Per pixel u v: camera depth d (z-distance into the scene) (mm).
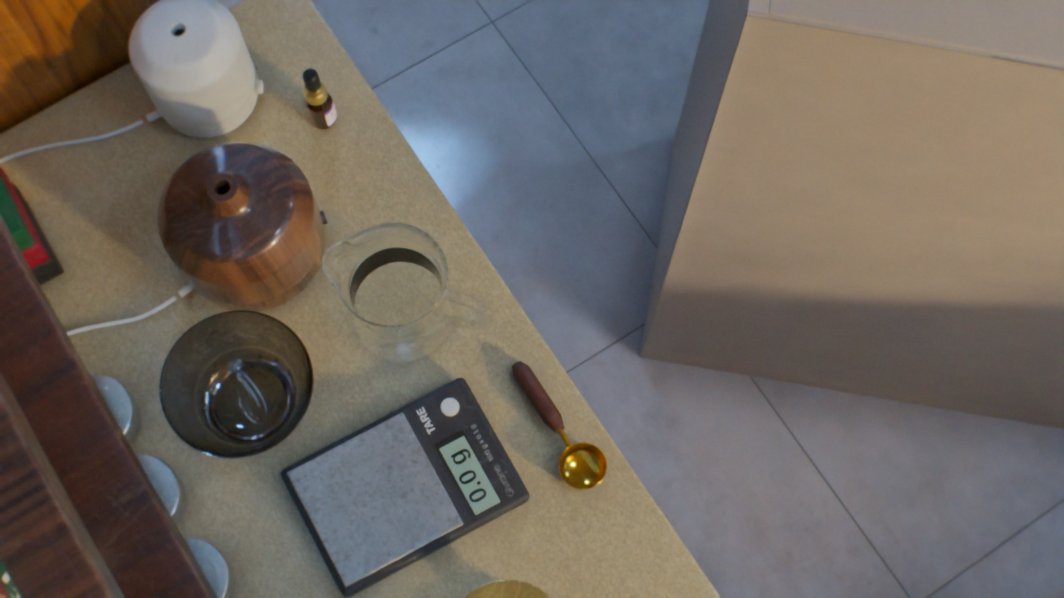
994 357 1834
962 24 1119
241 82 1212
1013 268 1529
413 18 2330
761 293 1756
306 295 1224
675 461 2095
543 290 2179
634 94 2290
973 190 1357
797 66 1186
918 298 1673
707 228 1578
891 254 1554
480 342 1212
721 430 2111
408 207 1252
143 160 1263
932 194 1383
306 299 1223
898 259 1565
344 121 1278
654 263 2196
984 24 1119
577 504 1168
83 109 1279
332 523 1134
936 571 2046
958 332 1765
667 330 1974
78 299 1220
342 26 2323
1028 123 1206
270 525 1159
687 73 2304
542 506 1167
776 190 1443
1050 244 1448
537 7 2340
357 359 1206
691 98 1886
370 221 1247
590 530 1161
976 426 2118
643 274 2189
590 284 2183
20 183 1255
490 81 2294
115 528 759
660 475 2087
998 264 1526
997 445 2109
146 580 750
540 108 2279
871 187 1394
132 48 1172
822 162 1359
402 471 1148
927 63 1141
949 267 1560
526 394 1185
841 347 1909
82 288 1223
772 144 1341
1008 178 1317
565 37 2322
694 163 1524
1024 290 1586
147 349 1206
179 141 1270
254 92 1255
